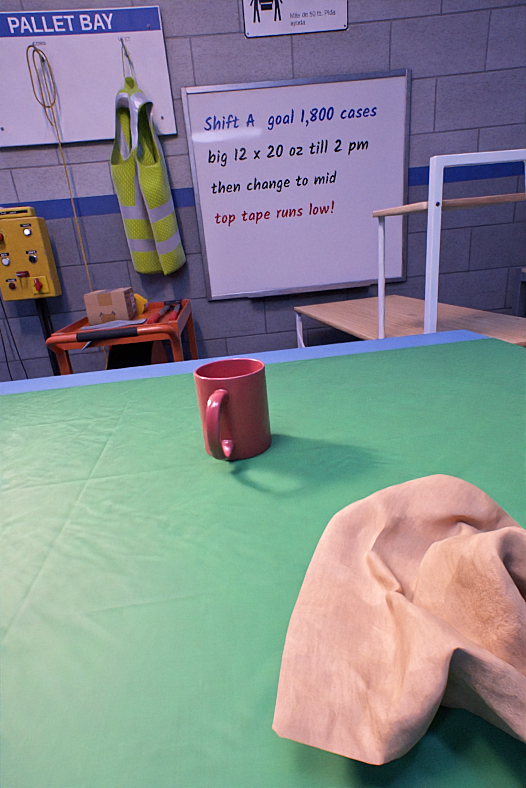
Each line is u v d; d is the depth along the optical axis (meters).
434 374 0.705
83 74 1.716
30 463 0.527
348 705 0.199
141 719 0.226
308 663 0.219
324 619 0.244
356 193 1.946
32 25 1.658
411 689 0.183
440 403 0.588
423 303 1.761
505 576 0.196
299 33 1.747
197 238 1.965
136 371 0.897
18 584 0.330
